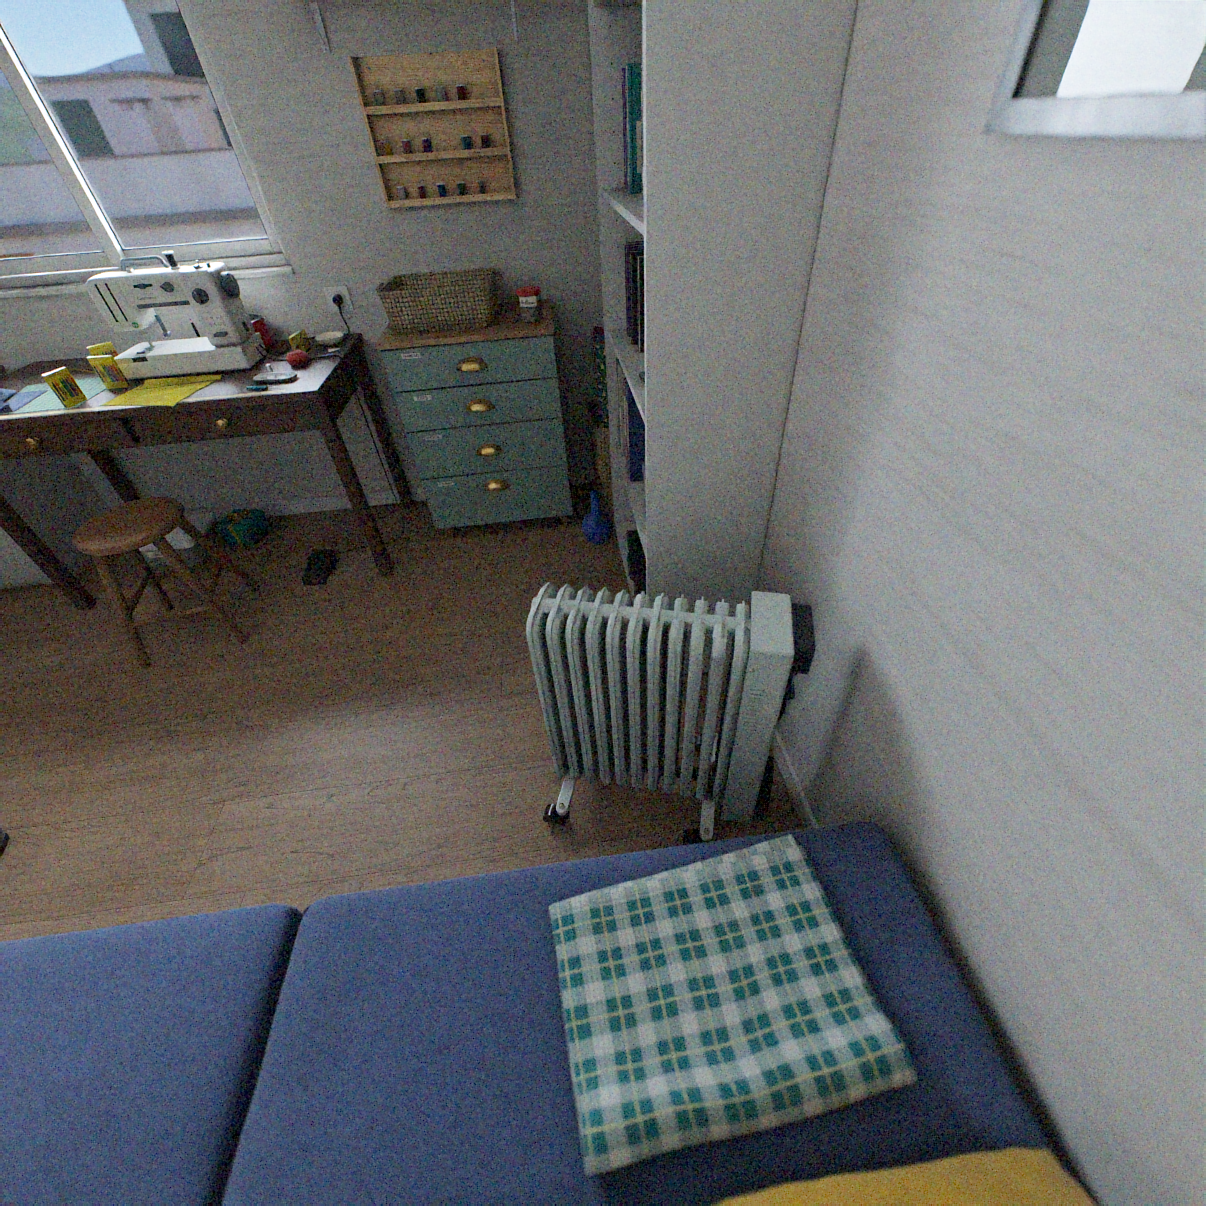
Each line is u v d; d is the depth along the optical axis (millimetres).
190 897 1268
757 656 916
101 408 1618
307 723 1627
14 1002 763
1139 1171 539
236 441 2305
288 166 1755
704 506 1282
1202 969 459
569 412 2387
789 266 971
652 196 882
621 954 745
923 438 733
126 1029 730
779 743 1412
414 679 1735
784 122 840
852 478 925
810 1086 625
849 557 966
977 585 665
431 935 798
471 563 2180
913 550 782
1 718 1705
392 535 2362
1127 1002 531
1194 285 409
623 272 1637
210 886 1285
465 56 1633
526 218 1916
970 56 586
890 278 763
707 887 800
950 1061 662
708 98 811
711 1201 588
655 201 886
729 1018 686
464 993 740
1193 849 455
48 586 2216
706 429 1156
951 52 611
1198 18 378
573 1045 679
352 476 1860
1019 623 608
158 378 1802
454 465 2071
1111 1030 552
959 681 717
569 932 768
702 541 1349
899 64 696
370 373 2164
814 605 1132
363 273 1967
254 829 1385
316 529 2430
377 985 751
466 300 1763
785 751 1393
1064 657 556
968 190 610
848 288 871
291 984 761
